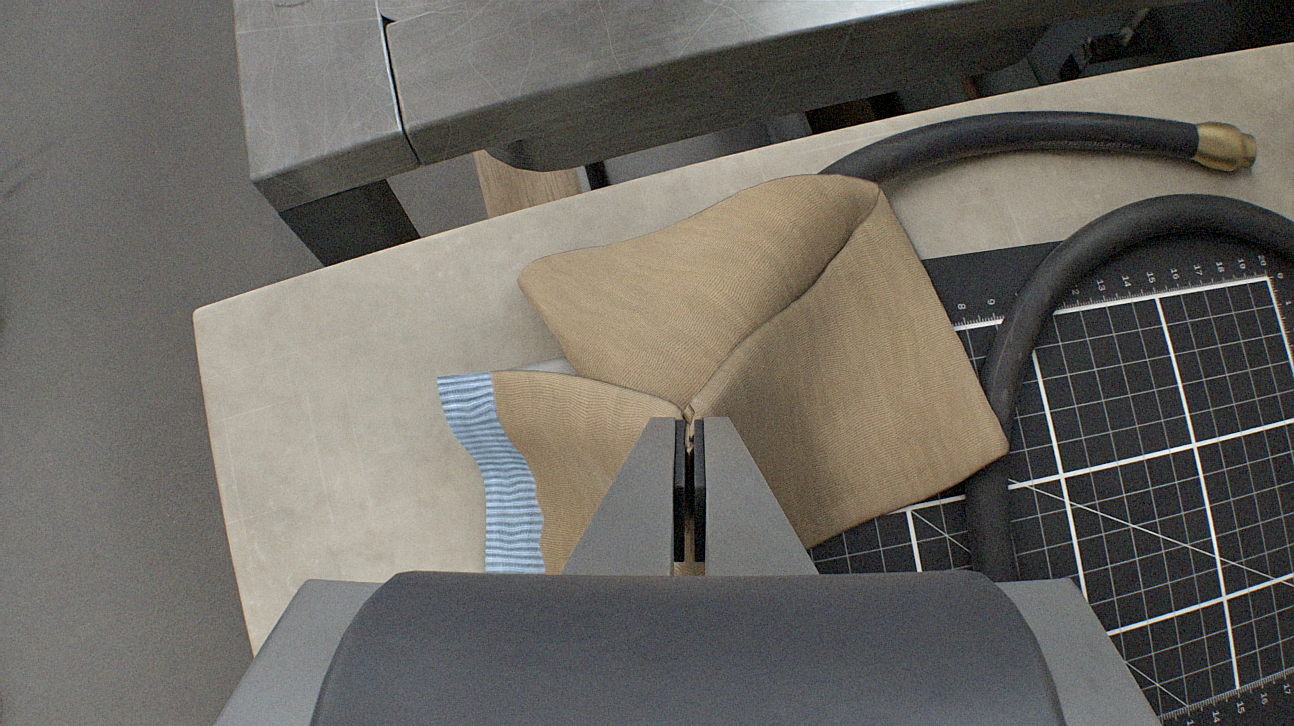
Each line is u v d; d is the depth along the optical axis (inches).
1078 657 3.35
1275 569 10.39
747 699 2.04
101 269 49.67
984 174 11.84
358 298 11.52
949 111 12.07
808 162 11.89
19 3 54.99
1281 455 10.75
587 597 2.43
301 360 11.34
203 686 43.99
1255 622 10.24
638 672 2.12
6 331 48.86
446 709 2.03
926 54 19.51
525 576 2.68
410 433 11.10
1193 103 12.14
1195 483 10.70
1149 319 11.22
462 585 2.53
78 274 49.63
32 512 46.20
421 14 13.47
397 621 2.29
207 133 51.64
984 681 2.03
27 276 49.70
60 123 52.25
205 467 46.80
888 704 2.00
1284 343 11.12
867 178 11.03
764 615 2.32
